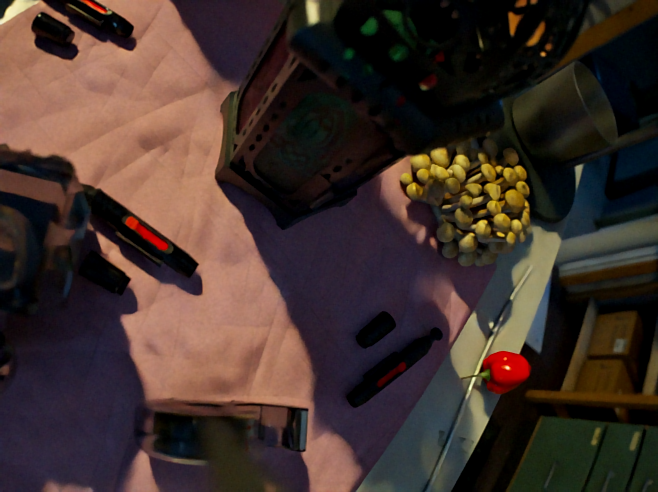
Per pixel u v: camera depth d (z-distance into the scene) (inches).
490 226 11.36
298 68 6.10
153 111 9.93
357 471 11.62
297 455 10.95
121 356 9.46
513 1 3.45
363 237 12.05
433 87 5.06
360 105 5.65
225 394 10.32
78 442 9.00
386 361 11.60
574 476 48.10
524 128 14.45
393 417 12.15
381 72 5.19
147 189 9.83
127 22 9.20
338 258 11.69
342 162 7.71
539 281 15.49
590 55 60.91
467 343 13.50
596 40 35.30
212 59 10.59
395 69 5.18
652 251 52.58
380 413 11.98
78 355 9.10
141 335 9.65
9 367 7.13
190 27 10.38
